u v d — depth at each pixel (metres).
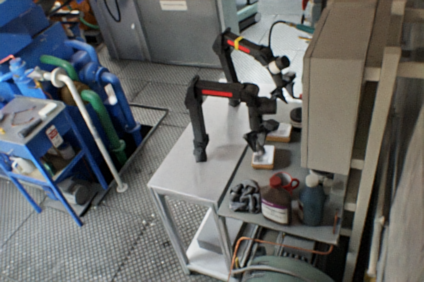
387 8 1.107
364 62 0.907
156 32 4.044
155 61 4.332
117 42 4.429
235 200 1.500
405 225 0.856
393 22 1.085
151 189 1.720
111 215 2.737
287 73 1.665
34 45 2.685
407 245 0.778
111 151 3.020
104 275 2.374
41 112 2.300
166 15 3.838
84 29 5.274
